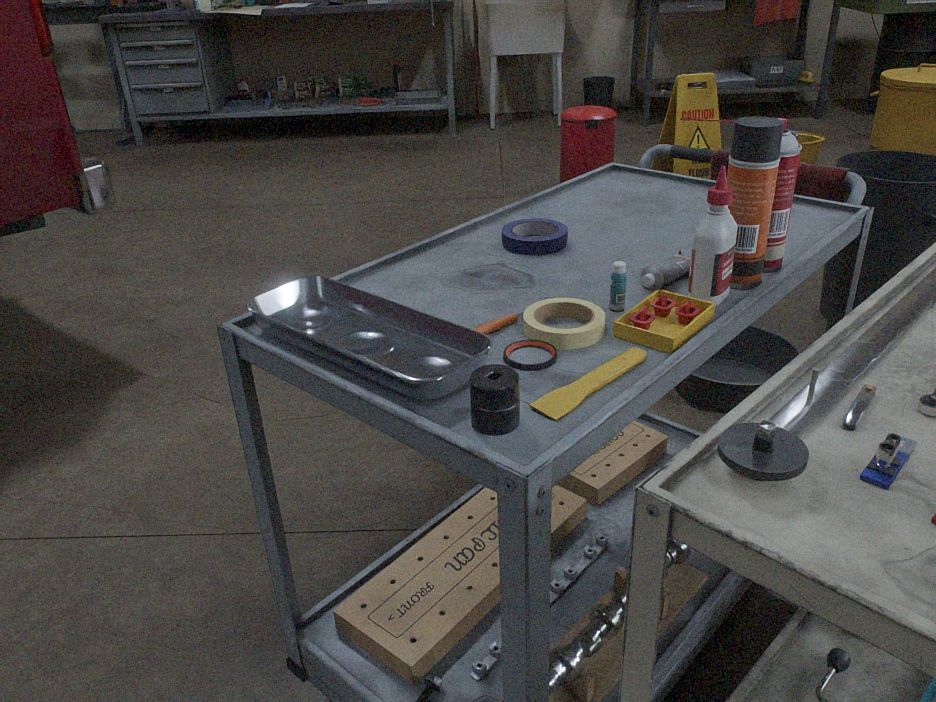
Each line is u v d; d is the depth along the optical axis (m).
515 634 0.870
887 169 2.821
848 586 0.616
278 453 2.280
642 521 0.744
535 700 0.919
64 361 2.839
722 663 1.577
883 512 0.707
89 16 5.580
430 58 6.064
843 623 0.627
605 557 1.506
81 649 1.677
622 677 0.858
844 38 5.954
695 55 6.027
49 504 2.117
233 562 1.891
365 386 0.941
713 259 1.048
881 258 2.618
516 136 5.545
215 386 2.636
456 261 1.279
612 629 1.276
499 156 5.088
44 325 3.116
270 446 2.313
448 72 5.425
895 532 0.684
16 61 2.162
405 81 6.148
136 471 2.232
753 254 1.111
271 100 5.848
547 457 0.781
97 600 1.800
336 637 1.362
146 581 1.847
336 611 1.356
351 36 5.994
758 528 0.696
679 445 1.814
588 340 1.002
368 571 1.483
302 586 1.812
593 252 1.289
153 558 1.915
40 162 2.299
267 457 1.222
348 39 6.005
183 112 5.605
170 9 5.279
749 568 0.676
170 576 1.858
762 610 1.692
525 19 5.353
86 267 3.654
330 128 6.022
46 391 2.654
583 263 1.249
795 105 6.045
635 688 0.849
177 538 1.975
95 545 1.965
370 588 1.400
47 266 3.687
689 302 1.037
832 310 1.509
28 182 2.290
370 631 1.314
